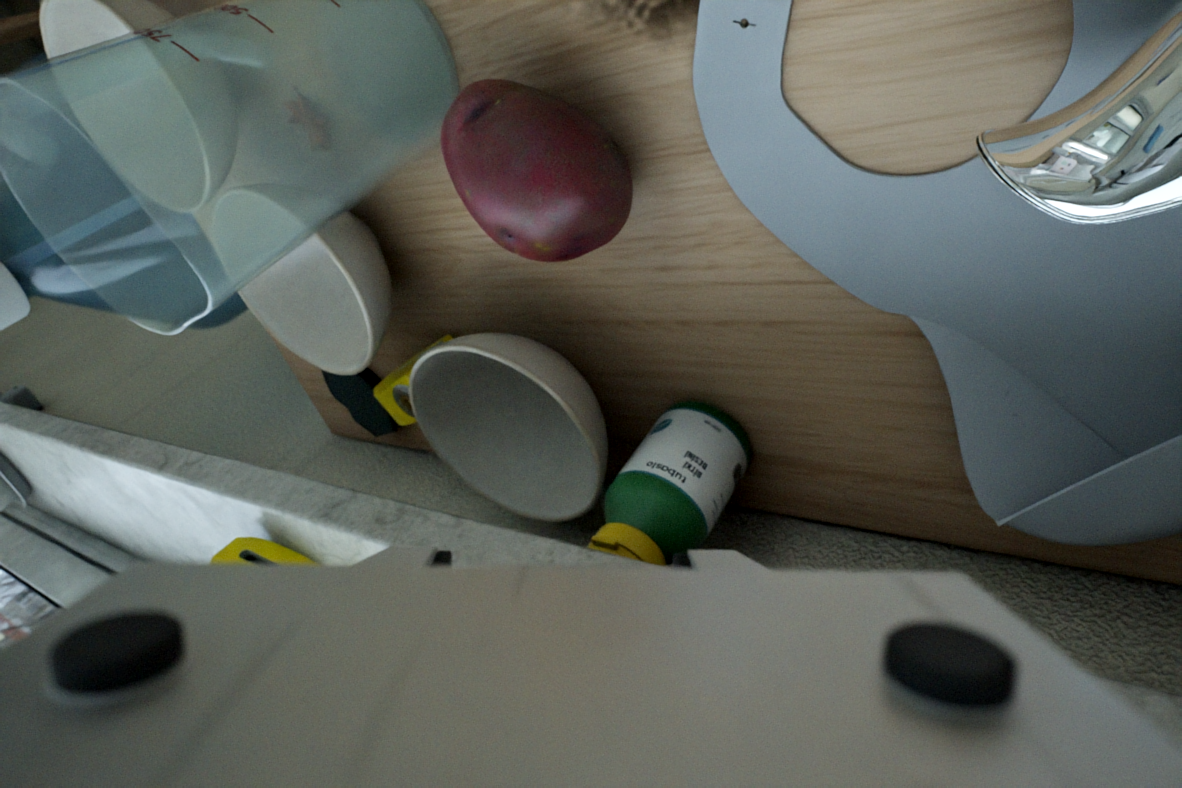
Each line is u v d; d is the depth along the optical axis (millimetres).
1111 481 267
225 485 491
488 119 302
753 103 294
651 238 363
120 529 760
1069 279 270
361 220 479
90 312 1517
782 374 371
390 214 461
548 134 295
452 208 427
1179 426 281
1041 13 230
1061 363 290
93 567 842
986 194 268
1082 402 295
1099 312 272
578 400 393
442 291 480
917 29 250
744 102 295
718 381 397
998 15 236
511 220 306
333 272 511
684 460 380
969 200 272
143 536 717
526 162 294
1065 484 303
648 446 394
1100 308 271
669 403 429
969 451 306
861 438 369
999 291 286
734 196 325
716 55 290
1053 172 197
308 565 52
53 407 1091
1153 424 286
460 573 51
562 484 468
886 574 51
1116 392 286
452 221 434
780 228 320
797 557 414
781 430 394
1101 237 257
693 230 347
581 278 406
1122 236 253
